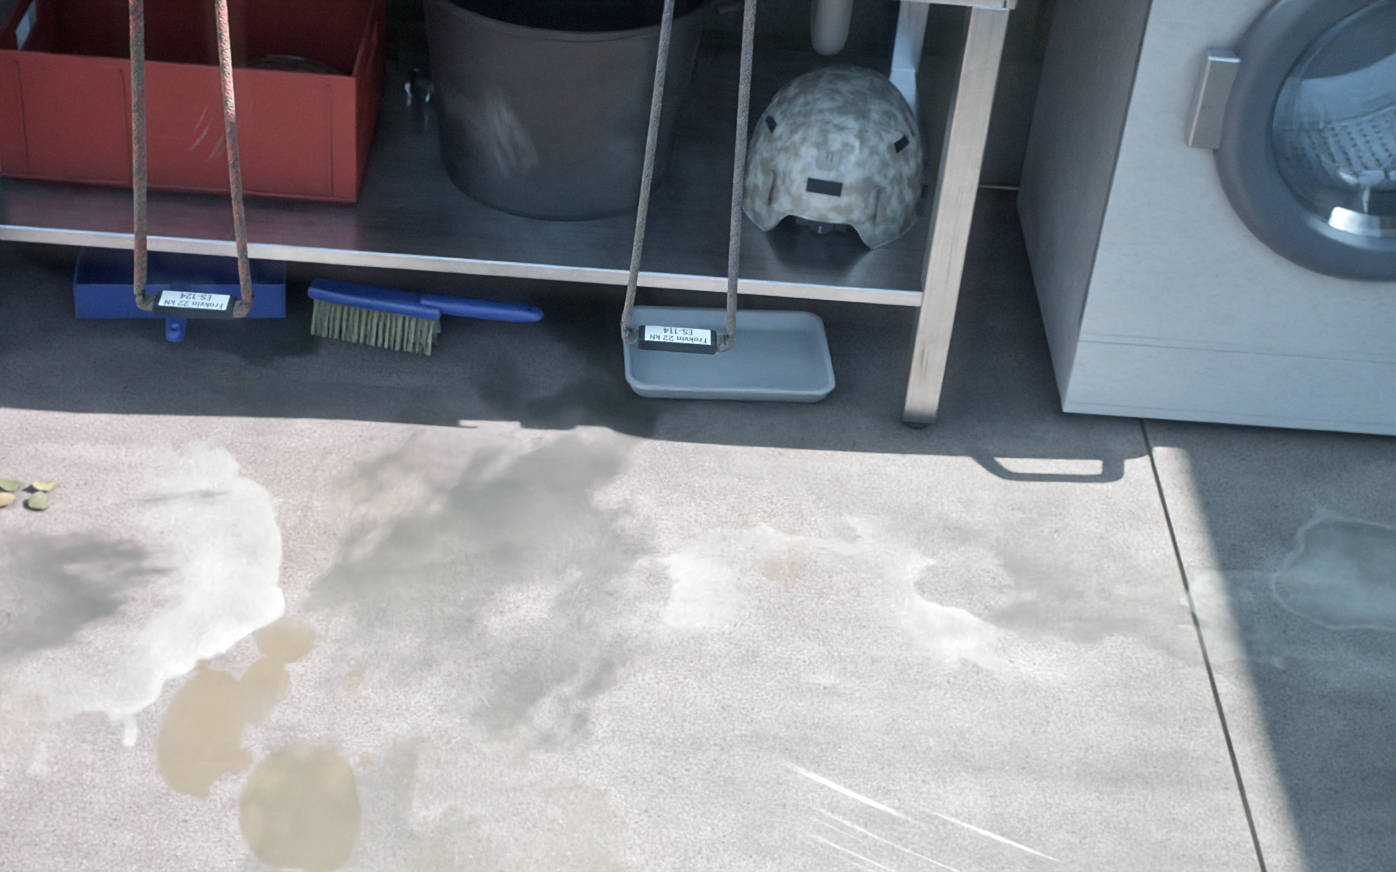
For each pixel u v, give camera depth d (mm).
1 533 2379
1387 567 2541
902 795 2177
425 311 2693
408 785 2131
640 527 2482
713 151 2799
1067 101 2814
